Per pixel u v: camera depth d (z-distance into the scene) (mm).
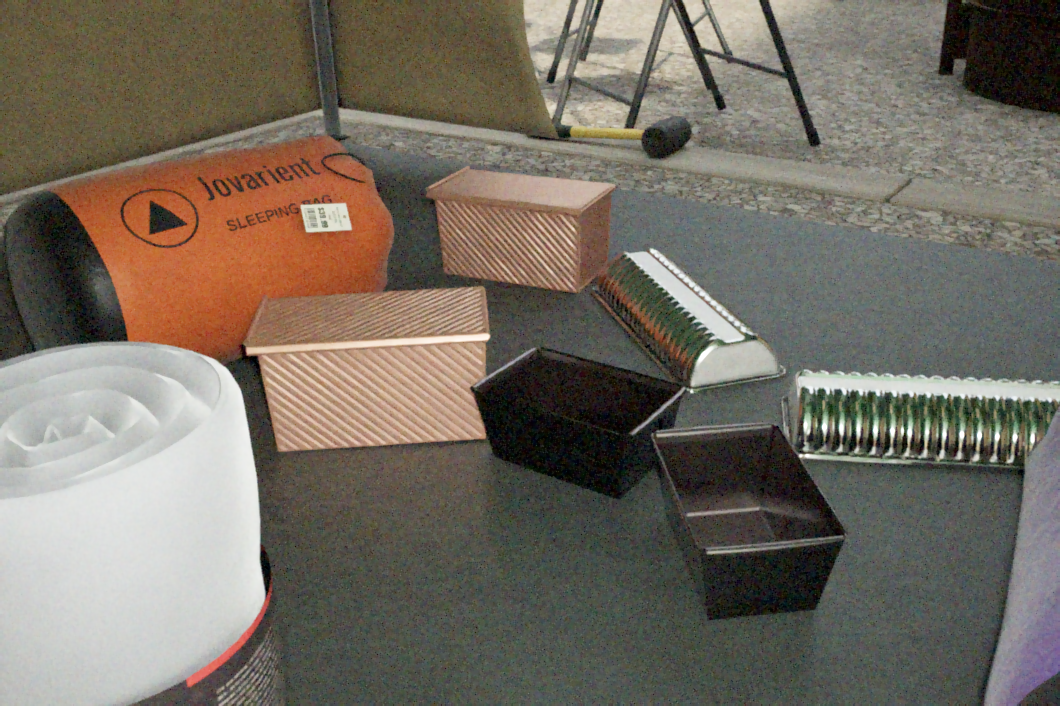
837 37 3796
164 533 379
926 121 2612
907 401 927
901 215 1543
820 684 681
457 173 1384
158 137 1744
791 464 801
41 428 428
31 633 367
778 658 704
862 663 697
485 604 764
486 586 782
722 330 1075
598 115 2779
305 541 843
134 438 406
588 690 683
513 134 2029
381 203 1186
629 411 942
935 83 3021
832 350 1131
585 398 967
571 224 1261
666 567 795
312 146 1169
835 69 3254
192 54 1744
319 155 1154
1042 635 478
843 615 740
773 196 1646
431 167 1849
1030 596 525
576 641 725
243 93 1861
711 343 1048
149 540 375
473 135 2032
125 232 988
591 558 807
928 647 709
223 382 429
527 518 858
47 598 362
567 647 720
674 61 3459
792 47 3634
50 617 365
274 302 1005
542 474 921
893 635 721
